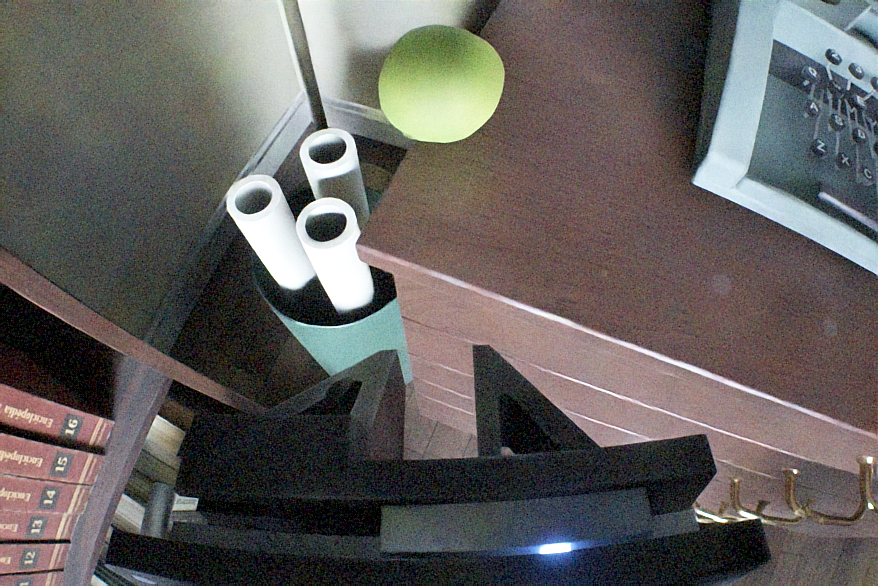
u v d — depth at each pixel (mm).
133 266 869
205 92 871
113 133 690
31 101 502
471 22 844
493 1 782
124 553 66
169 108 795
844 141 301
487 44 265
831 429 257
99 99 628
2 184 508
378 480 77
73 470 434
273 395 1038
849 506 487
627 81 335
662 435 457
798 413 255
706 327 268
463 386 568
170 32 704
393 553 71
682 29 365
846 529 660
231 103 967
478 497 74
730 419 346
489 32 350
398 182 298
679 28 365
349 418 86
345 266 511
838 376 257
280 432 84
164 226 921
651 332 267
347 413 117
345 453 81
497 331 359
